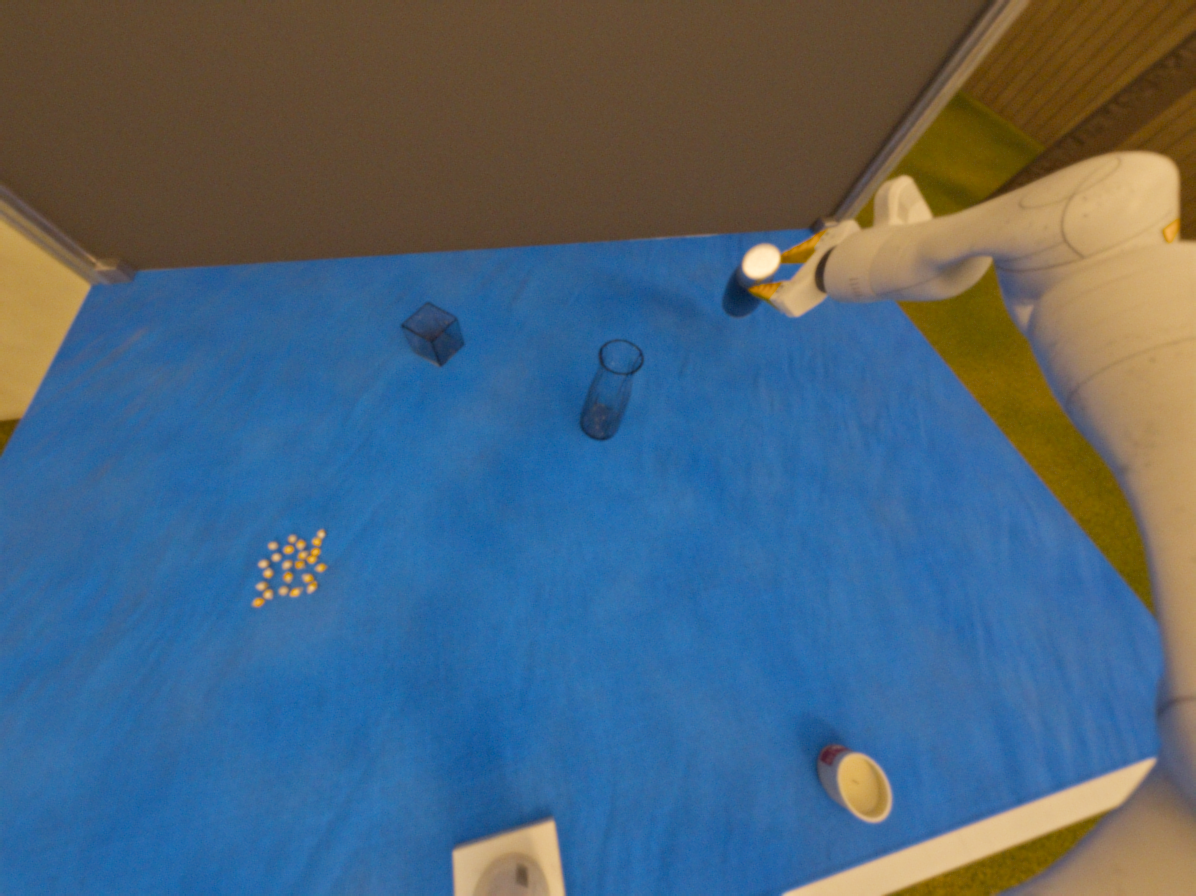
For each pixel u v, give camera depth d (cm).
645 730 48.3
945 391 78.7
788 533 61.9
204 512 56.8
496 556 56.9
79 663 47.3
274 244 78.6
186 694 46.7
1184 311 16.0
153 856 40.2
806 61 67.4
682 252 93.8
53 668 46.9
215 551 54.4
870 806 44.4
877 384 78.3
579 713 48.6
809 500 64.9
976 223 26.4
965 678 53.8
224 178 66.5
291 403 66.4
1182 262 17.3
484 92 62.6
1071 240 21.9
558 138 70.9
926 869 44.3
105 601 50.6
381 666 49.4
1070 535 65.4
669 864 42.7
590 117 68.8
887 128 81.4
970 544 63.3
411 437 65.1
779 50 65.2
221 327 73.0
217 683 47.4
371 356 72.4
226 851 40.7
